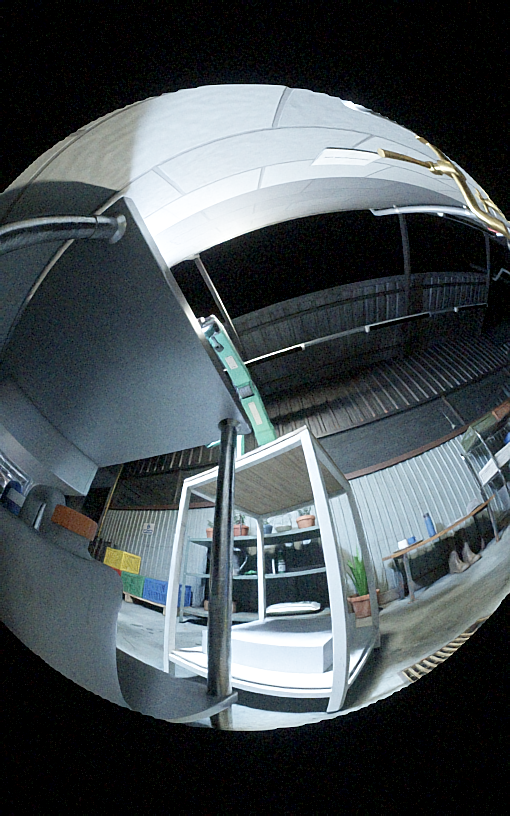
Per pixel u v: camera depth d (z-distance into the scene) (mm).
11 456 464
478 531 684
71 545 94
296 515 1850
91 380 410
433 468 1466
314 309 2289
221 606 202
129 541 2219
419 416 2643
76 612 52
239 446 1216
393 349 2756
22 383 399
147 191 199
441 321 2212
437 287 1761
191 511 2330
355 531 1475
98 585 85
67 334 323
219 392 440
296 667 182
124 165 93
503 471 799
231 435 465
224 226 778
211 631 168
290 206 699
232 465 409
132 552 2079
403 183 244
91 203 138
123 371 398
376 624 341
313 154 176
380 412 2310
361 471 1862
